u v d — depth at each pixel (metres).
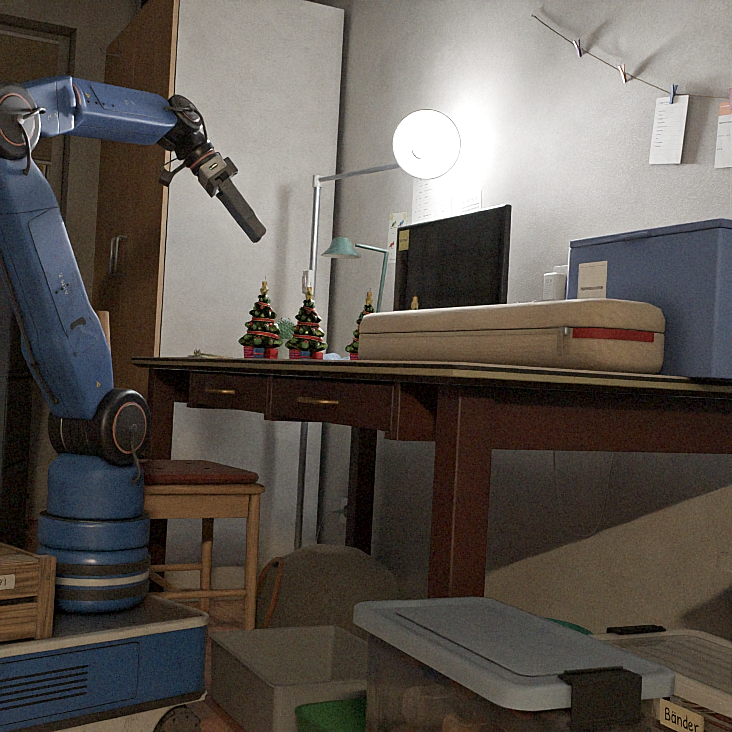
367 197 3.226
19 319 1.749
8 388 3.505
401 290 2.642
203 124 2.060
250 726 2.031
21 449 3.773
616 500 2.139
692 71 2.012
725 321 1.441
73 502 1.828
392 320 1.923
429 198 2.884
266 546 3.304
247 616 2.420
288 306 3.328
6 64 4.707
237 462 3.256
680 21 2.048
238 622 2.962
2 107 1.593
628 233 1.601
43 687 1.632
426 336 1.806
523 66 2.517
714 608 1.890
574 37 2.346
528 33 2.506
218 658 2.213
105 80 3.923
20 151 1.634
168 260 3.146
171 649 1.804
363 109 3.284
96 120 1.816
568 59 2.361
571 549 2.259
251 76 3.260
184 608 1.914
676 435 1.582
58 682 1.650
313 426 3.373
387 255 2.904
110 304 3.660
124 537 1.842
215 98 3.207
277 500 3.319
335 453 3.331
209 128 3.200
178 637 1.813
